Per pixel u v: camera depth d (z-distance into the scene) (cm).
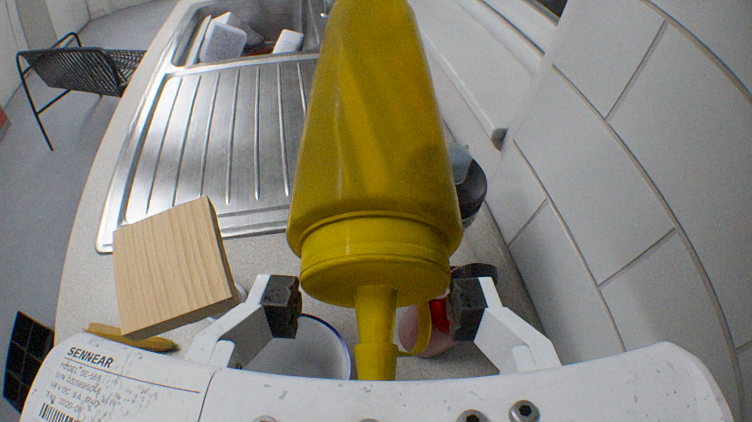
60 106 181.6
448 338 26.2
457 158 24.2
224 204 43.9
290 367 31.5
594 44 20.4
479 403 6.1
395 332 36.1
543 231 30.7
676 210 16.0
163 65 63.2
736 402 8.6
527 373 6.8
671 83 14.7
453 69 41.8
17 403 56.8
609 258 22.4
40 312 96.9
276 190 46.5
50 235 121.0
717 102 11.6
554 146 27.6
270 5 94.1
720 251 12.5
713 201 13.0
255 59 66.1
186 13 81.8
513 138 34.6
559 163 27.3
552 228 29.3
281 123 54.6
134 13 290.4
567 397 5.9
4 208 121.4
